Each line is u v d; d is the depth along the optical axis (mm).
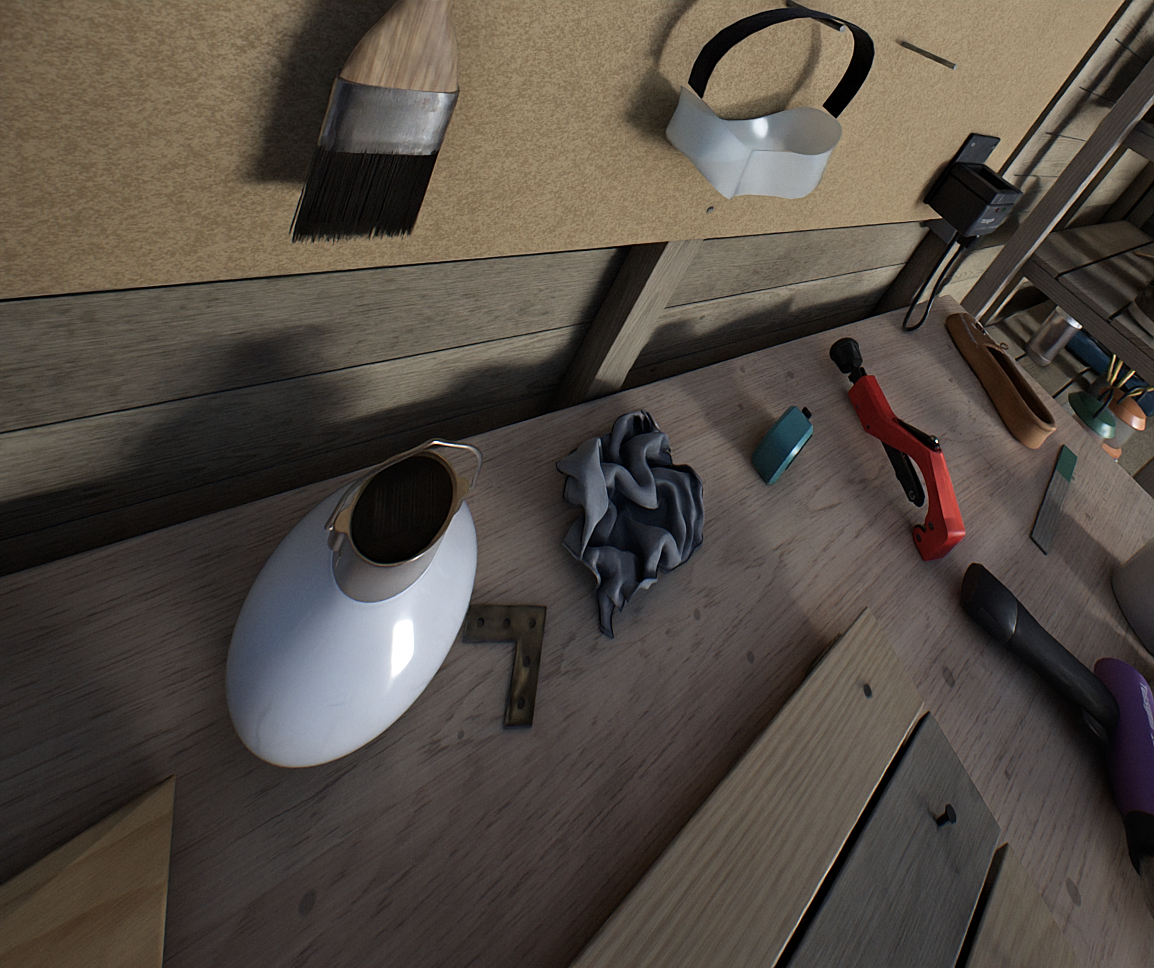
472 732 339
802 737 380
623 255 558
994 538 643
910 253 1035
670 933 286
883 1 465
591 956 270
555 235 396
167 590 335
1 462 331
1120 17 856
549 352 576
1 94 200
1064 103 922
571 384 595
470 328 492
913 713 421
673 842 314
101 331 323
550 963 283
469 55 290
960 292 1402
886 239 931
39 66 202
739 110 436
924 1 499
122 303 322
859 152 581
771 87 443
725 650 433
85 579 325
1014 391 846
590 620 412
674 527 482
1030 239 1136
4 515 349
